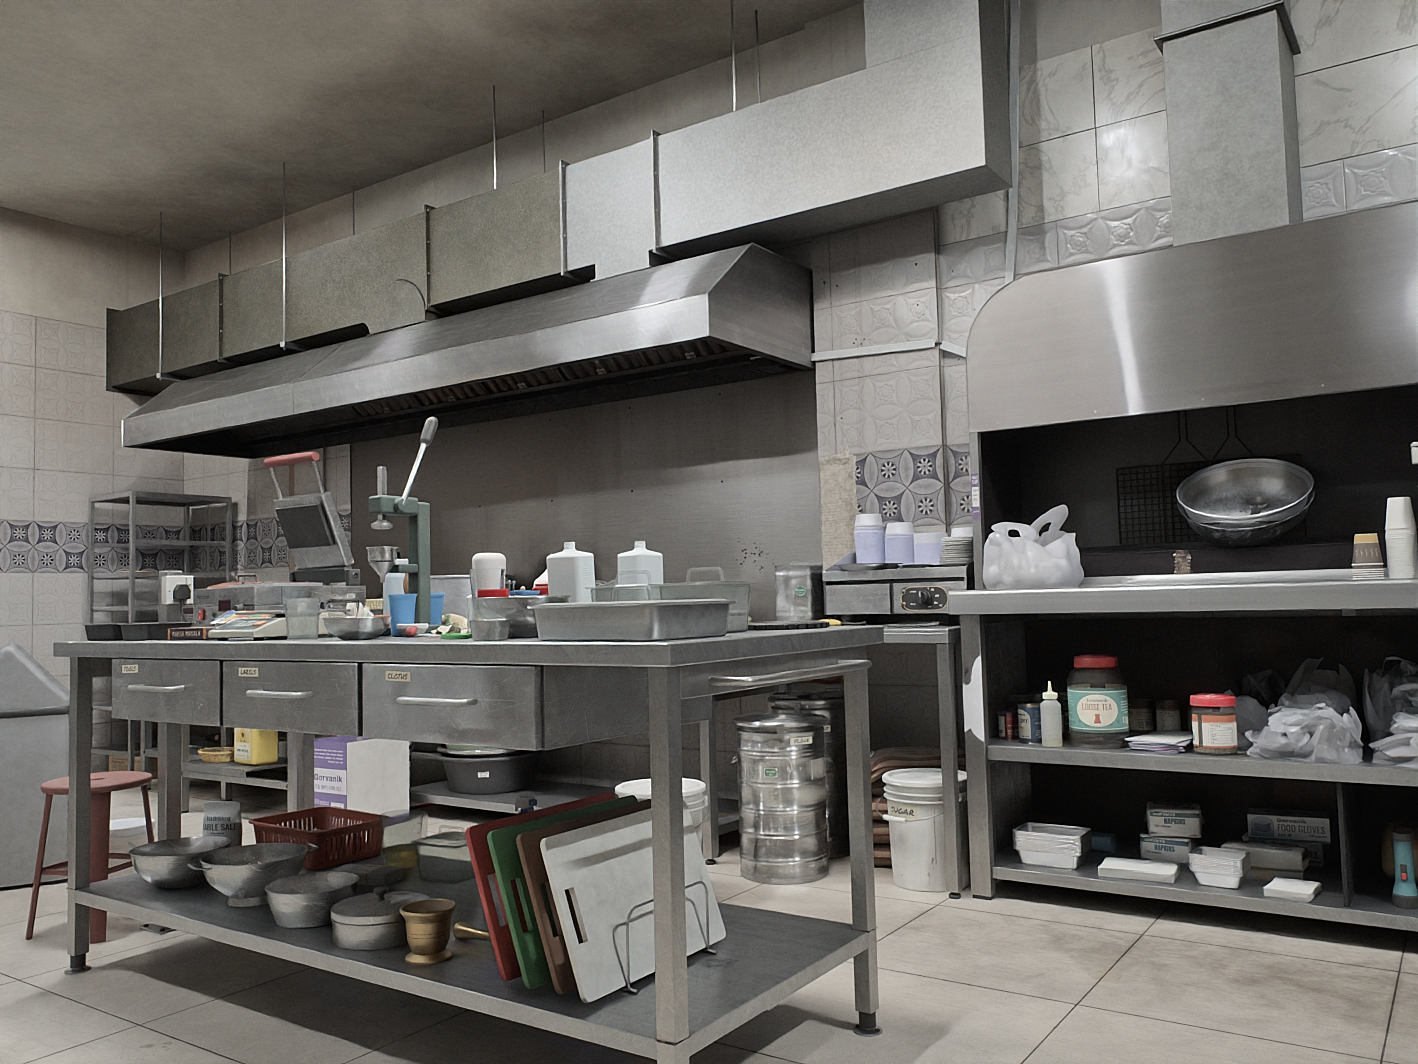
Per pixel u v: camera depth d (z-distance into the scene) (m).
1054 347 3.485
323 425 6.188
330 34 4.531
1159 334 3.305
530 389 5.291
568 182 4.678
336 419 6.105
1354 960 2.773
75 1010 2.663
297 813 3.403
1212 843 3.561
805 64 4.583
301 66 4.792
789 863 3.647
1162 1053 2.252
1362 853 3.249
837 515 4.385
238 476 6.794
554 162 5.375
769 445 4.611
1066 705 3.754
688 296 3.904
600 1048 2.354
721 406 4.755
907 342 4.213
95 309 6.738
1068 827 3.478
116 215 6.526
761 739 3.692
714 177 4.246
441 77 4.926
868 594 3.886
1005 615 3.670
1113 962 2.806
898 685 4.200
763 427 4.631
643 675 2.239
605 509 5.102
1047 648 3.887
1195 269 3.256
